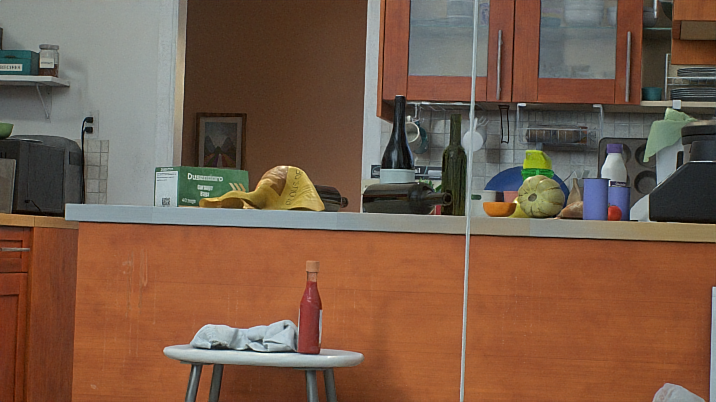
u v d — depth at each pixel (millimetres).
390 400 3521
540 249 3475
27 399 5845
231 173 4069
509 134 6320
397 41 6082
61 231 6126
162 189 4020
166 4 6573
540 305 3471
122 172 6599
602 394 3441
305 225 3556
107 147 6606
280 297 3571
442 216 3504
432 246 3516
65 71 6656
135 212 3626
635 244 3440
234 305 3589
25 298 5833
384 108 6154
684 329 3416
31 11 6691
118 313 3635
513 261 3484
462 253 3504
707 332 3408
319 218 3551
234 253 3593
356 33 9612
